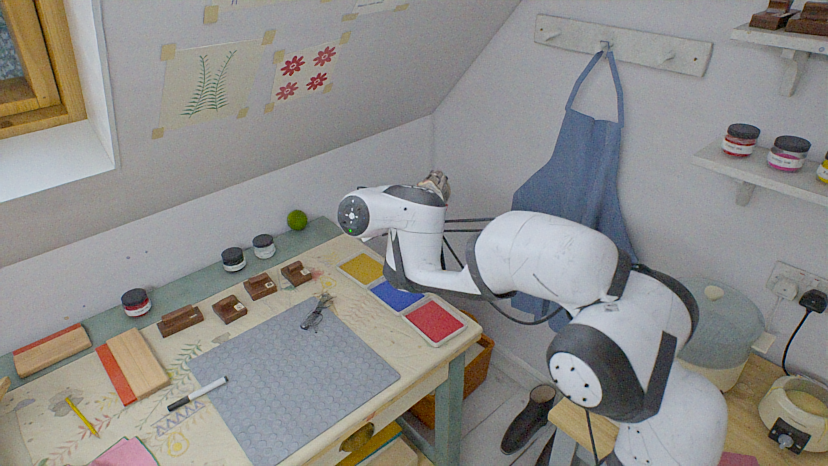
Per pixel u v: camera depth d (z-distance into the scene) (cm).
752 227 131.6
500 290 72.4
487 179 197.5
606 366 54.8
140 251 149.1
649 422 59.0
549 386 205.3
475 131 192.3
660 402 56.4
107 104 94.1
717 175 133.1
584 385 55.8
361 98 154.6
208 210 158.1
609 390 55.1
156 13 81.9
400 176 209.1
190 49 93.4
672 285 63.3
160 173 128.3
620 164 152.5
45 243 128.3
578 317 61.4
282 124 141.1
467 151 199.8
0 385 108.2
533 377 221.4
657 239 153.0
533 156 176.1
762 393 130.8
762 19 102.5
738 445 119.1
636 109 142.3
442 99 197.3
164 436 112.6
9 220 110.9
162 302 149.4
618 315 58.8
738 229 134.4
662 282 63.5
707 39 122.8
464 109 192.2
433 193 87.3
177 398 120.8
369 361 128.2
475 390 228.2
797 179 109.4
